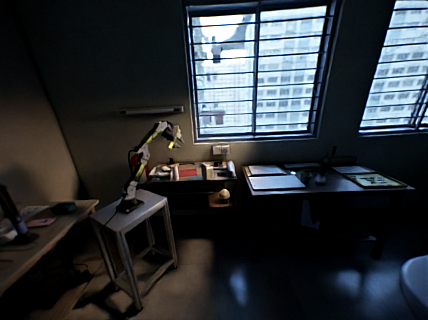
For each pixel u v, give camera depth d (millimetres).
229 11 1565
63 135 1822
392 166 1932
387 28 1497
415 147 1857
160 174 1554
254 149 1868
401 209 2114
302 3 1525
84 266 1461
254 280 1478
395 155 1888
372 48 1545
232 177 1512
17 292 1304
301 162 1919
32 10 1463
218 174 1573
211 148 1866
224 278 1505
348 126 1779
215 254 1737
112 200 2101
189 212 2158
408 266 946
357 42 1528
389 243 1786
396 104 1758
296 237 1634
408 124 1913
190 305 1326
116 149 1873
